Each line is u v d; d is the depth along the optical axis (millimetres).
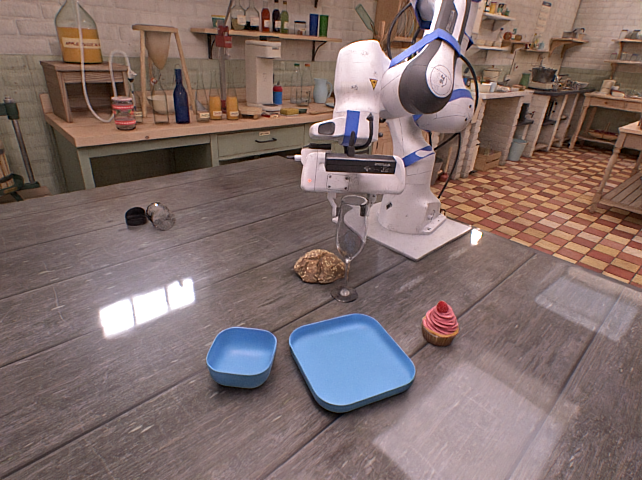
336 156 668
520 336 730
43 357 614
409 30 3239
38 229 991
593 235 3131
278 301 782
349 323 723
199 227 1056
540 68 5182
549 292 872
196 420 531
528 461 507
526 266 973
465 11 694
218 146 2076
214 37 2425
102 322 695
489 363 662
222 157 2121
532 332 743
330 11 2931
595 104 5609
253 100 2476
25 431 502
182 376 597
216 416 538
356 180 735
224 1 2383
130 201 1186
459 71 927
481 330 739
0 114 1642
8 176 1707
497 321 767
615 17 5637
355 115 691
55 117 1902
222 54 2244
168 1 2179
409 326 737
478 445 523
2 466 461
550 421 565
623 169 5098
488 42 4250
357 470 483
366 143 711
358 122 693
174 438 506
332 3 2918
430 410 569
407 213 1063
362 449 508
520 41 4747
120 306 738
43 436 497
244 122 2091
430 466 493
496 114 4741
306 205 1243
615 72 5800
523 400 596
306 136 2462
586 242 3004
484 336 724
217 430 520
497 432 543
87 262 867
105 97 2084
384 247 1018
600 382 639
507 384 623
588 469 502
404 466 491
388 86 706
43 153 2054
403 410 566
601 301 853
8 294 750
